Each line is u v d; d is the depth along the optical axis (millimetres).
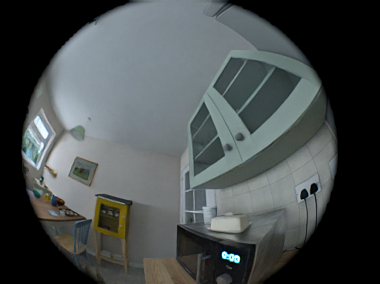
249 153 260
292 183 199
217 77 530
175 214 1352
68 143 1116
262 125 221
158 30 315
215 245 153
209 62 608
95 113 1037
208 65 637
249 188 460
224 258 101
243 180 513
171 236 1090
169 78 781
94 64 434
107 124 1264
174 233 1138
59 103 573
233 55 330
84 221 419
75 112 898
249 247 78
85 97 756
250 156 254
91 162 1235
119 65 569
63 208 416
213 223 279
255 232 132
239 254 80
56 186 574
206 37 376
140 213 1173
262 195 355
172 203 1454
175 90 902
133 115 1171
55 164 730
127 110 1091
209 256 138
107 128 1340
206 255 154
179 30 329
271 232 97
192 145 782
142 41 398
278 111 156
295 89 75
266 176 369
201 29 302
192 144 789
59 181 671
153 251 829
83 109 910
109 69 570
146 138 1595
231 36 298
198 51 521
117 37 269
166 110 1131
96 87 701
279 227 111
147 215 1194
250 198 426
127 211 946
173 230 1167
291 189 194
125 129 1392
